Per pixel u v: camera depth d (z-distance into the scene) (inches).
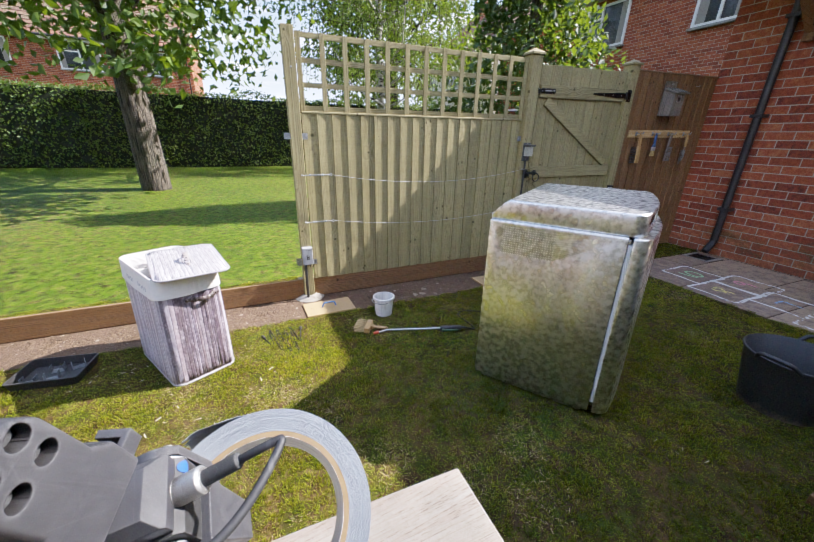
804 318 107.35
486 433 63.84
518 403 71.02
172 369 72.54
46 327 89.36
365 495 8.15
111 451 4.50
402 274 124.20
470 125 115.10
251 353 84.71
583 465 58.27
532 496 52.97
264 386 74.22
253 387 73.89
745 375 72.25
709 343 92.12
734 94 148.45
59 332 90.74
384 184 110.59
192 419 65.71
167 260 74.55
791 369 64.55
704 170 160.66
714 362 84.82
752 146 145.26
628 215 55.30
